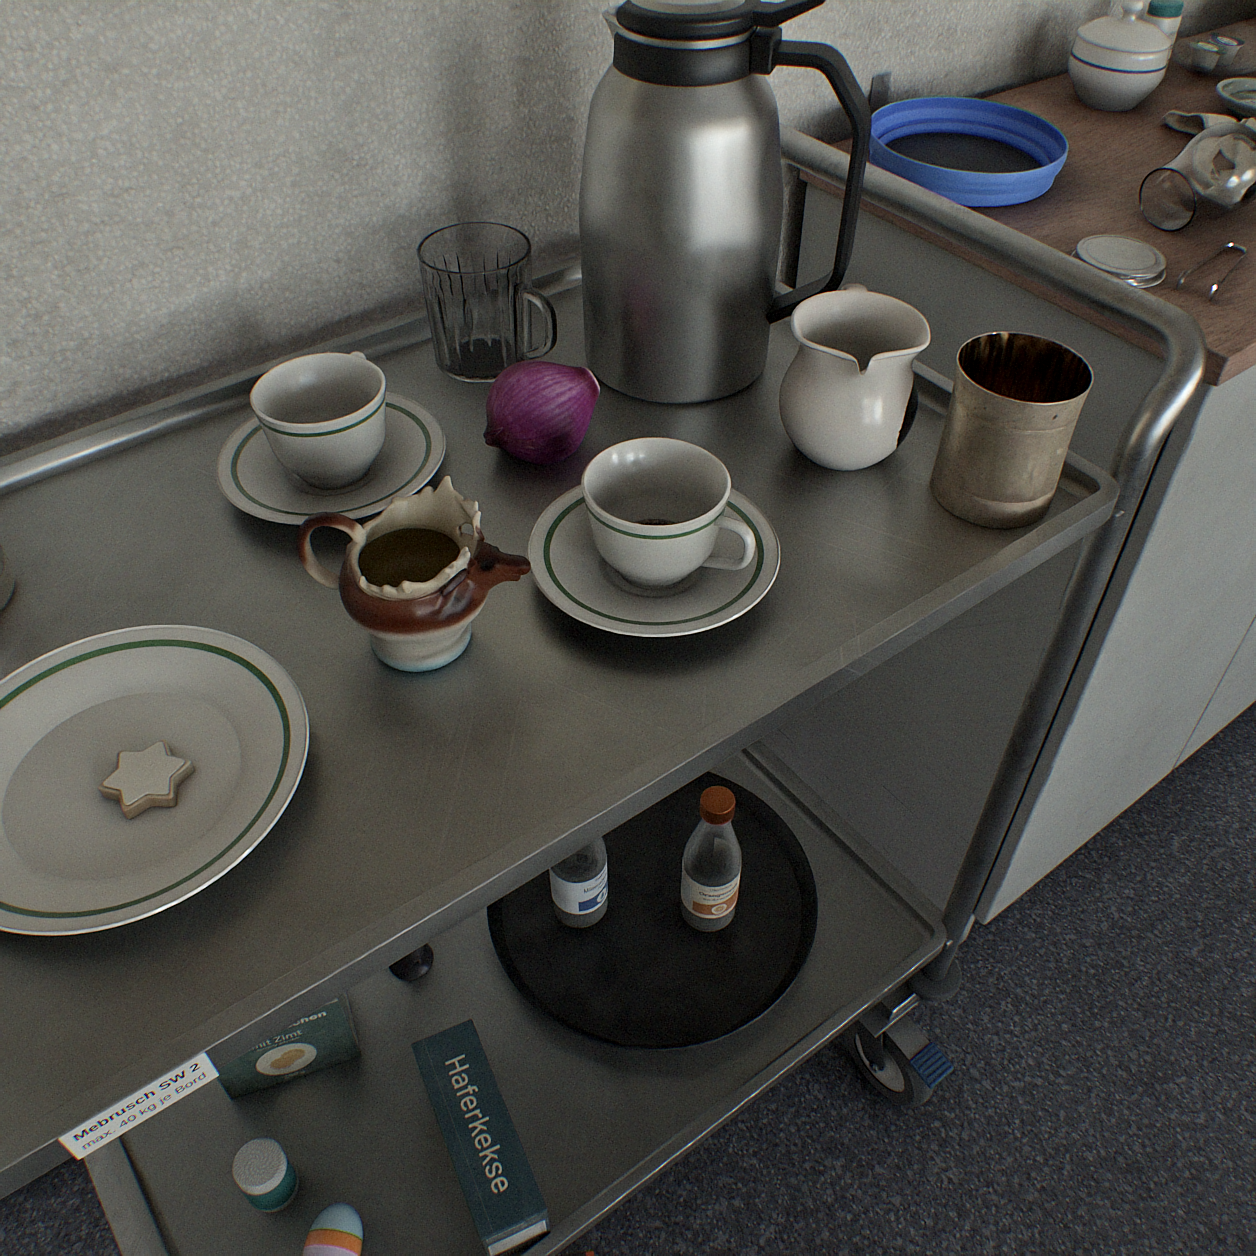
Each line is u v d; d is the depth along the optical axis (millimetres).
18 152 666
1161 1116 1262
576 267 914
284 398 715
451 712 587
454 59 804
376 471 729
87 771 552
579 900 1065
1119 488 712
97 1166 947
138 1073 431
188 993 473
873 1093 1286
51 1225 1175
